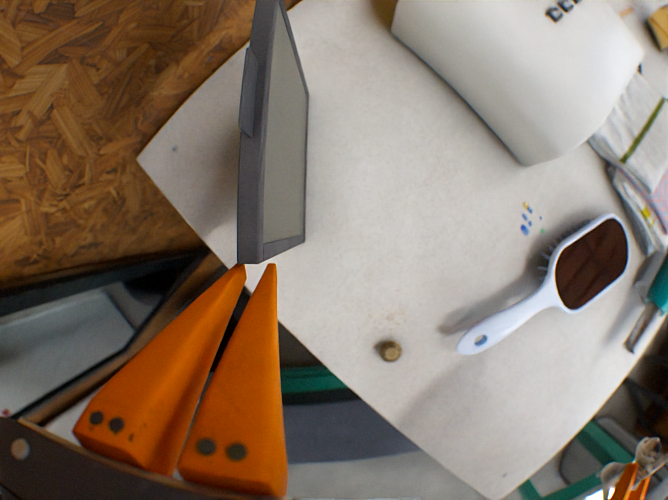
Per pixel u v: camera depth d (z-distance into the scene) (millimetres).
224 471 54
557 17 181
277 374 91
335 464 1289
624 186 265
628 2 259
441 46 239
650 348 1211
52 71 137
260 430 64
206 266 1031
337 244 306
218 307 118
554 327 307
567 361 310
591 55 186
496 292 306
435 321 310
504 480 326
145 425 63
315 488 1306
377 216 303
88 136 221
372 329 312
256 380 80
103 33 151
